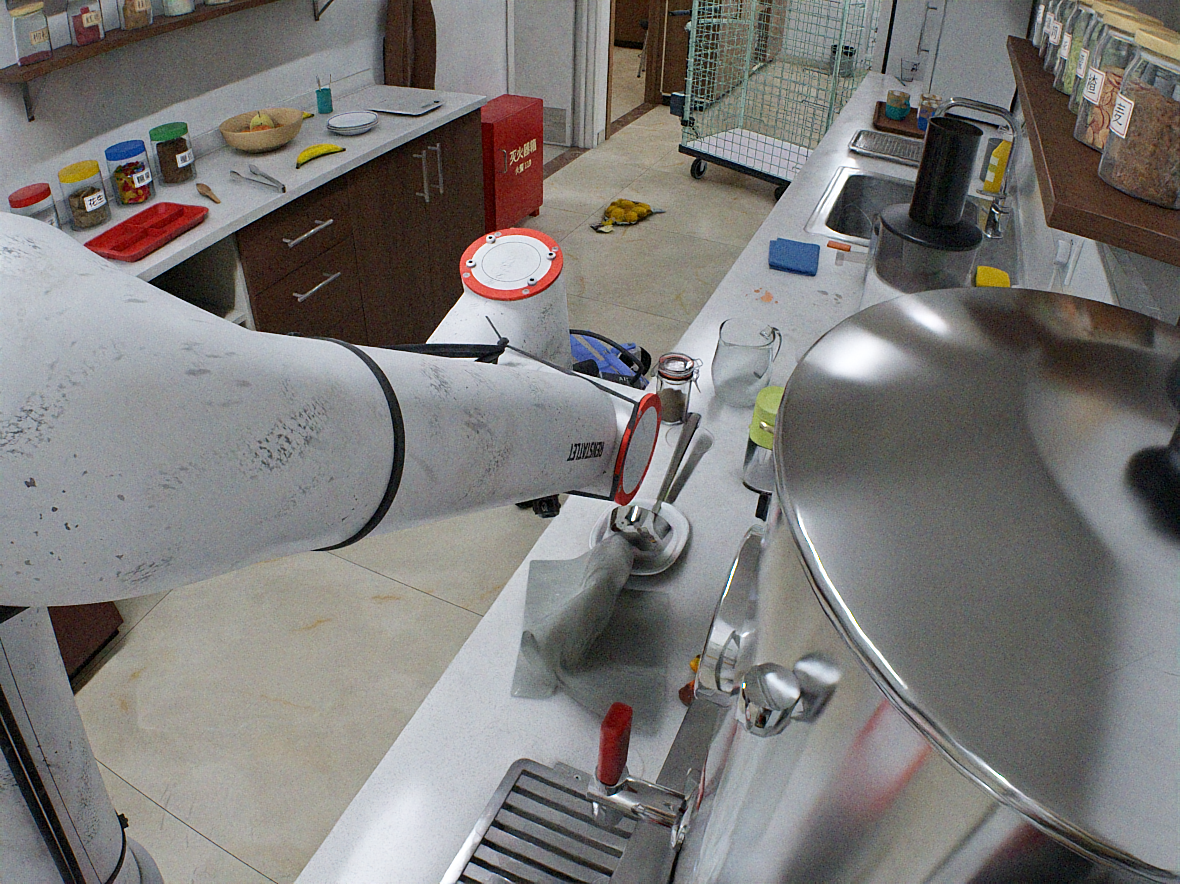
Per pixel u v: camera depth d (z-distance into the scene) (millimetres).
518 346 590
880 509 189
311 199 2030
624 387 542
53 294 174
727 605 276
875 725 171
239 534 212
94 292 183
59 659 320
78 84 1706
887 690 158
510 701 794
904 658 159
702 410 1194
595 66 4467
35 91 1597
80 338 173
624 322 3126
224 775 1586
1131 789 130
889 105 2537
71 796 320
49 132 1679
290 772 1609
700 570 944
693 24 3913
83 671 1757
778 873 235
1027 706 146
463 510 356
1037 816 133
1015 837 144
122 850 369
